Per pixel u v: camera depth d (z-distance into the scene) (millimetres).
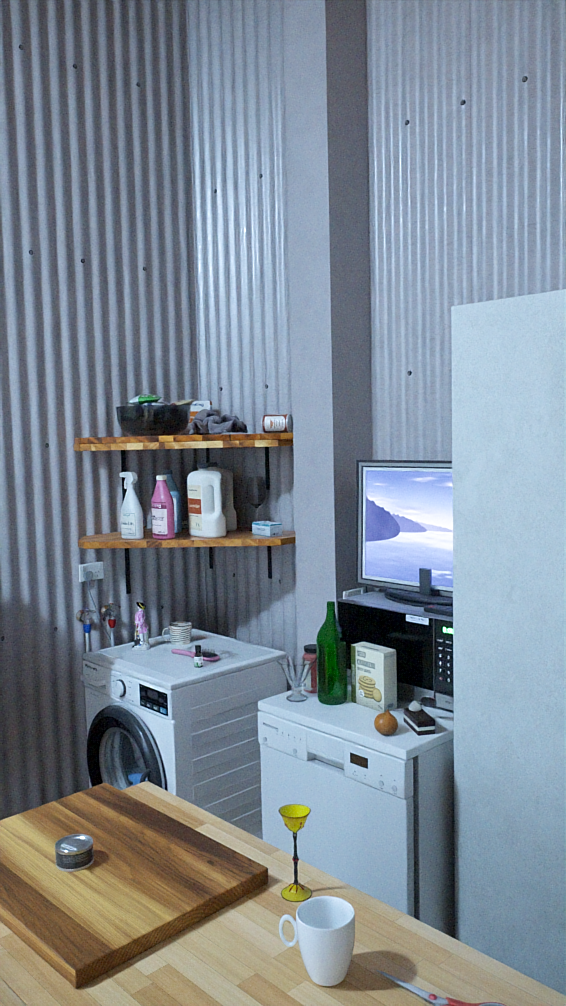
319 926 1226
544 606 2058
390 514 2793
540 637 2072
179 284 3729
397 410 2987
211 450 3785
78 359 3396
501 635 2155
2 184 3135
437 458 2886
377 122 2956
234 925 1323
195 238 3754
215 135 3604
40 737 3346
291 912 1356
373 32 2933
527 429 2056
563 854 2070
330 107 2866
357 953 1245
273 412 3480
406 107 2852
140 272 3574
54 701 3375
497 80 2608
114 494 3545
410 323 2910
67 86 3305
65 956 1206
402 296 2946
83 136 3367
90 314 3425
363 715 2469
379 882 2301
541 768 2098
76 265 3366
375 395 3053
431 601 2592
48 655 3346
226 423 3264
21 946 1281
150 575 3685
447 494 2620
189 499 3336
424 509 2688
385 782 2249
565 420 1980
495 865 2222
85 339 3397
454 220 2763
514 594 2117
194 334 3800
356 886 2368
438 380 2860
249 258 3511
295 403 3075
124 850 1512
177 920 1302
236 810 3059
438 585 2660
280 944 1271
